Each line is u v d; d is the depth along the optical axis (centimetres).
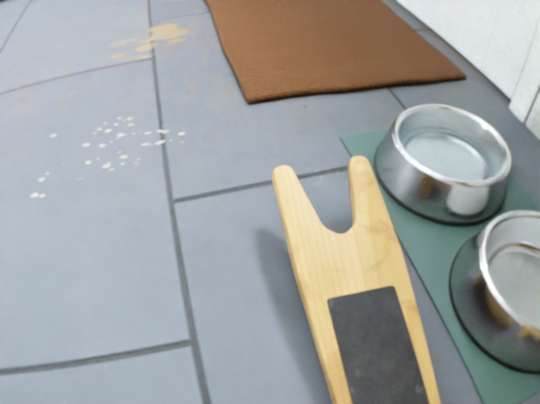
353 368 36.1
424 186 50.3
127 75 76.0
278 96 69.3
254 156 60.3
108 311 43.6
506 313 36.8
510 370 38.2
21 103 71.2
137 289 45.5
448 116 59.3
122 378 38.5
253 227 51.7
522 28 62.8
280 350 41.1
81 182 56.8
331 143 62.4
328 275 41.0
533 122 64.8
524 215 45.0
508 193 55.5
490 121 67.5
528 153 62.1
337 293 40.0
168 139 62.9
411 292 40.3
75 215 52.7
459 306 42.6
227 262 48.2
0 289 44.6
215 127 64.8
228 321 43.2
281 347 41.3
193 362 40.1
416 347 37.4
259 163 59.3
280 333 42.3
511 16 64.5
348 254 42.2
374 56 79.9
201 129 64.5
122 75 76.1
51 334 41.3
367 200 45.7
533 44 60.1
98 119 66.7
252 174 57.8
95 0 106.1
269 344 41.5
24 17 103.1
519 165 60.0
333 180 57.2
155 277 46.7
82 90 73.1
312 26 88.7
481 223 51.8
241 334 42.2
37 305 43.5
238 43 81.7
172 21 92.5
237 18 90.9
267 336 42.1
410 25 92.7
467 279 42.2
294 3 98.1
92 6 102.9
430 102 70.5
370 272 41.3
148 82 74.1
